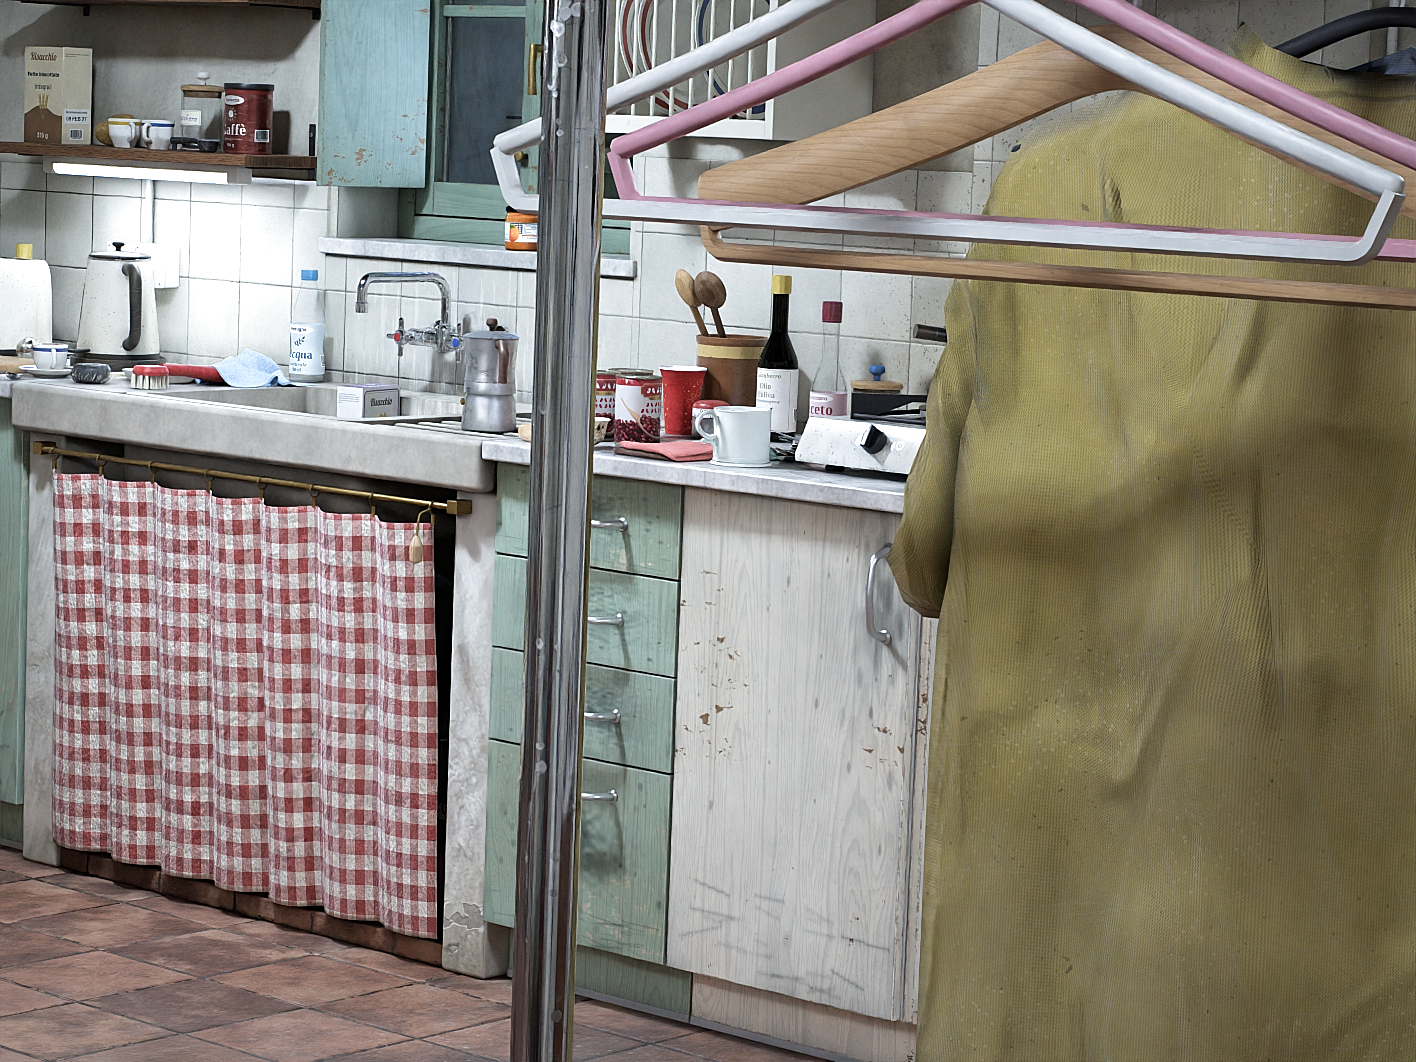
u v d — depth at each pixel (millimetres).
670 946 5524
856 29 5851
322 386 6646
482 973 5817
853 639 5247
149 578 6274
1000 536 1691
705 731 5450
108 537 6288
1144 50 1382
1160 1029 1656
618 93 1372
